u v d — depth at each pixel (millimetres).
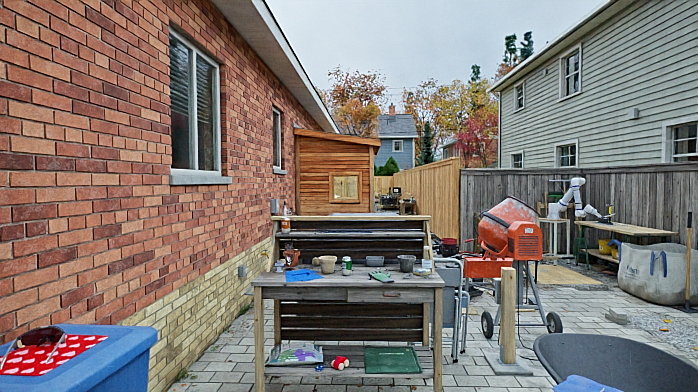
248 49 4611
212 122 3879
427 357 2625
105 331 1495
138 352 1424
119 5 2201
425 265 2367
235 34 4147
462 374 2897
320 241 2861
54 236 1739
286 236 2724
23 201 1583
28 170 1614
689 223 4240
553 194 7338
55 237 1744
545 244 7524
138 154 2379
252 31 4225
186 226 3006
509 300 2966
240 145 4312
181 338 2915
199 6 3257
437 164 9464
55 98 1747
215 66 3765
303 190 7542
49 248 1710
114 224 2160
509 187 7509
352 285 2310
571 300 4658
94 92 2006
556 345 1981
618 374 1867
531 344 3418
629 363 1884
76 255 1877
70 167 1834
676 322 3909
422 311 2851
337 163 7495
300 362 2520
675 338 3503
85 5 1945
